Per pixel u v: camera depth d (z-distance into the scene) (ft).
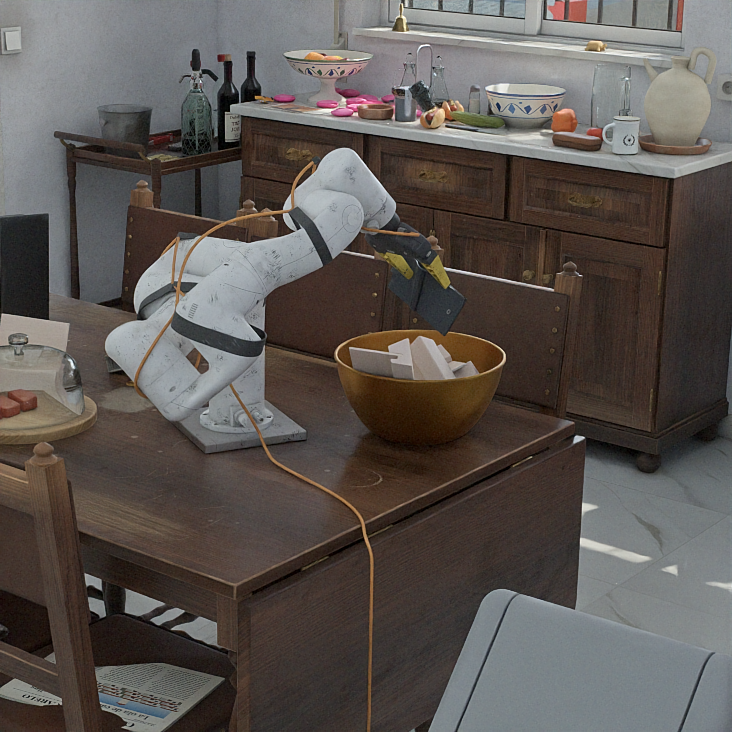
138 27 19.222
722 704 6.398
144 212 12.725
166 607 12.267
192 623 13.026
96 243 19.356
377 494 8.830
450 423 9.391
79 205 19.035
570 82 17.501
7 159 18.085
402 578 8.682
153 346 8.551
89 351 11.142
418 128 16.968
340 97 18.479
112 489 8.829
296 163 17.952
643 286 15.729
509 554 9.503
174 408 8.618
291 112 17.785
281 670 8.009
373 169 17.327
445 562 8.982
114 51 19.002
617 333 16.015
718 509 15.432
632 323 15.911
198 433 9.510
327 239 8.643
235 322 8.507
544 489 9.676
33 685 7.966
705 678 6.453
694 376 16.493
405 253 9.210
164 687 8.772
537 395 10.746
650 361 15.861
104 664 8.994
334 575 8.201
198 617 13.127
